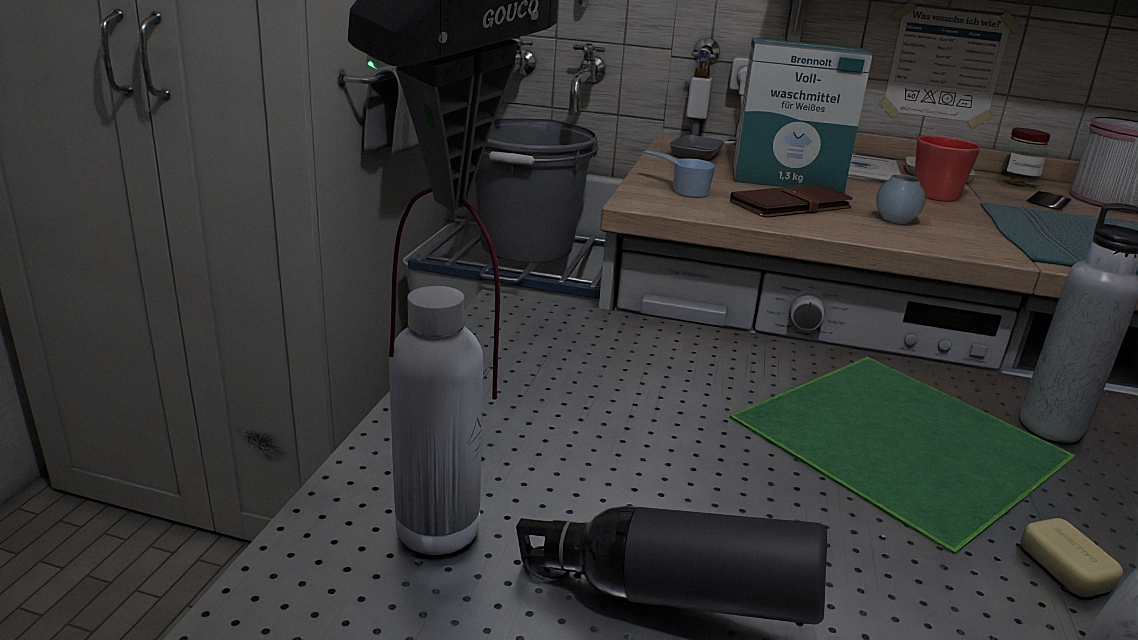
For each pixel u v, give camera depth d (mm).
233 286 1483
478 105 478
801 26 1603
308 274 1421
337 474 736
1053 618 621
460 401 585
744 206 1231
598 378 937
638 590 579
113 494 1801
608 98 1765
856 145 1661
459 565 639
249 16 1259
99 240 1519
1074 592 643
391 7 382
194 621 565
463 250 1704
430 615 589
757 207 1219
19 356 1696
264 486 1676
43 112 1432
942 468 806
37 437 1884
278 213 1385
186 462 1695
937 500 755
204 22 1282
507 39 435
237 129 1347
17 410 1814
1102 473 819
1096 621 209
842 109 1302
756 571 548
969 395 958
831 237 1133
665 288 1252
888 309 1179
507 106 1828
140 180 1429
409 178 1739
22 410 1828
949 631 604
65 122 1428
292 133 1316
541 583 627
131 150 1408
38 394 1730
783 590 541
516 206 1597
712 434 843
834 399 923
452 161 477
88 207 1494
